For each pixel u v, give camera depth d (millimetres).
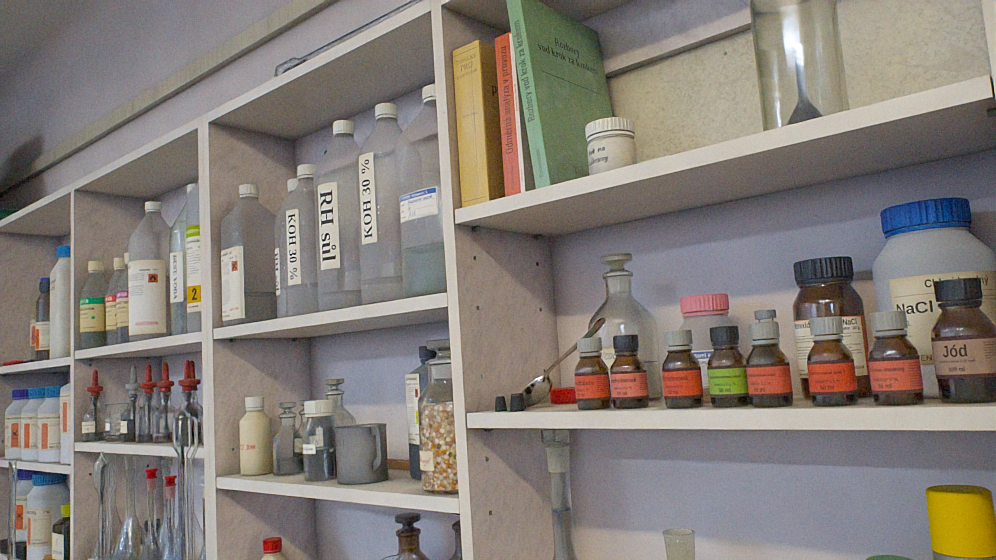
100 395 1747
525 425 861
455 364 936
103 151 2151
